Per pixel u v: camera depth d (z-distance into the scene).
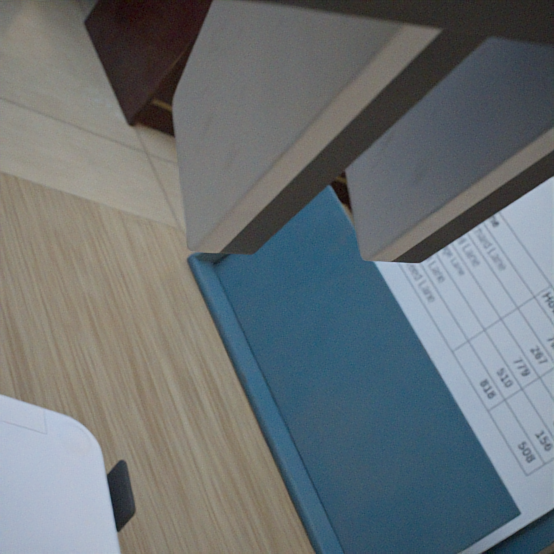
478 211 0.112
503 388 0.612
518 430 0.597
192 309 0.641
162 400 0.559
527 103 0.097
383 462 0.567
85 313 0.569
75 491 0.372
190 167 0.118
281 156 0.095
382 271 0.685
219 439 0.567
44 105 2.391
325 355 0.612
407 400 0.575
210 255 0.678
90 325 0.564
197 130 0.117
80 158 2.328
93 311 0.575
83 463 0.386
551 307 0.618
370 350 0.599
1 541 0.334
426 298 0.661
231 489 0.544
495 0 0.055
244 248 0.117
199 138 0.116
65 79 2.548
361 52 0.081
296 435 0.600
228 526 0.522
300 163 0.097
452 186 0.109
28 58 2.501
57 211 0.621
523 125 0.098
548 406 0.594
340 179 3.044
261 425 0.598
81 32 2.799
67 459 0.382
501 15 0.056
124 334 0.578
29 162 2.181
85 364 0.538
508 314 0.629
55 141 2.310
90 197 2.240
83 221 0.632
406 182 0.117
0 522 0.340
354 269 0.626
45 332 0.536
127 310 0.596
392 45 0.078
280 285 0.648
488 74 0.103
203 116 0.115
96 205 0.654
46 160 2.230
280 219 0.110
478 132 0.105
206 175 0.113
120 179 2.378
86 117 2.481
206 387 0.593
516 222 0.652
